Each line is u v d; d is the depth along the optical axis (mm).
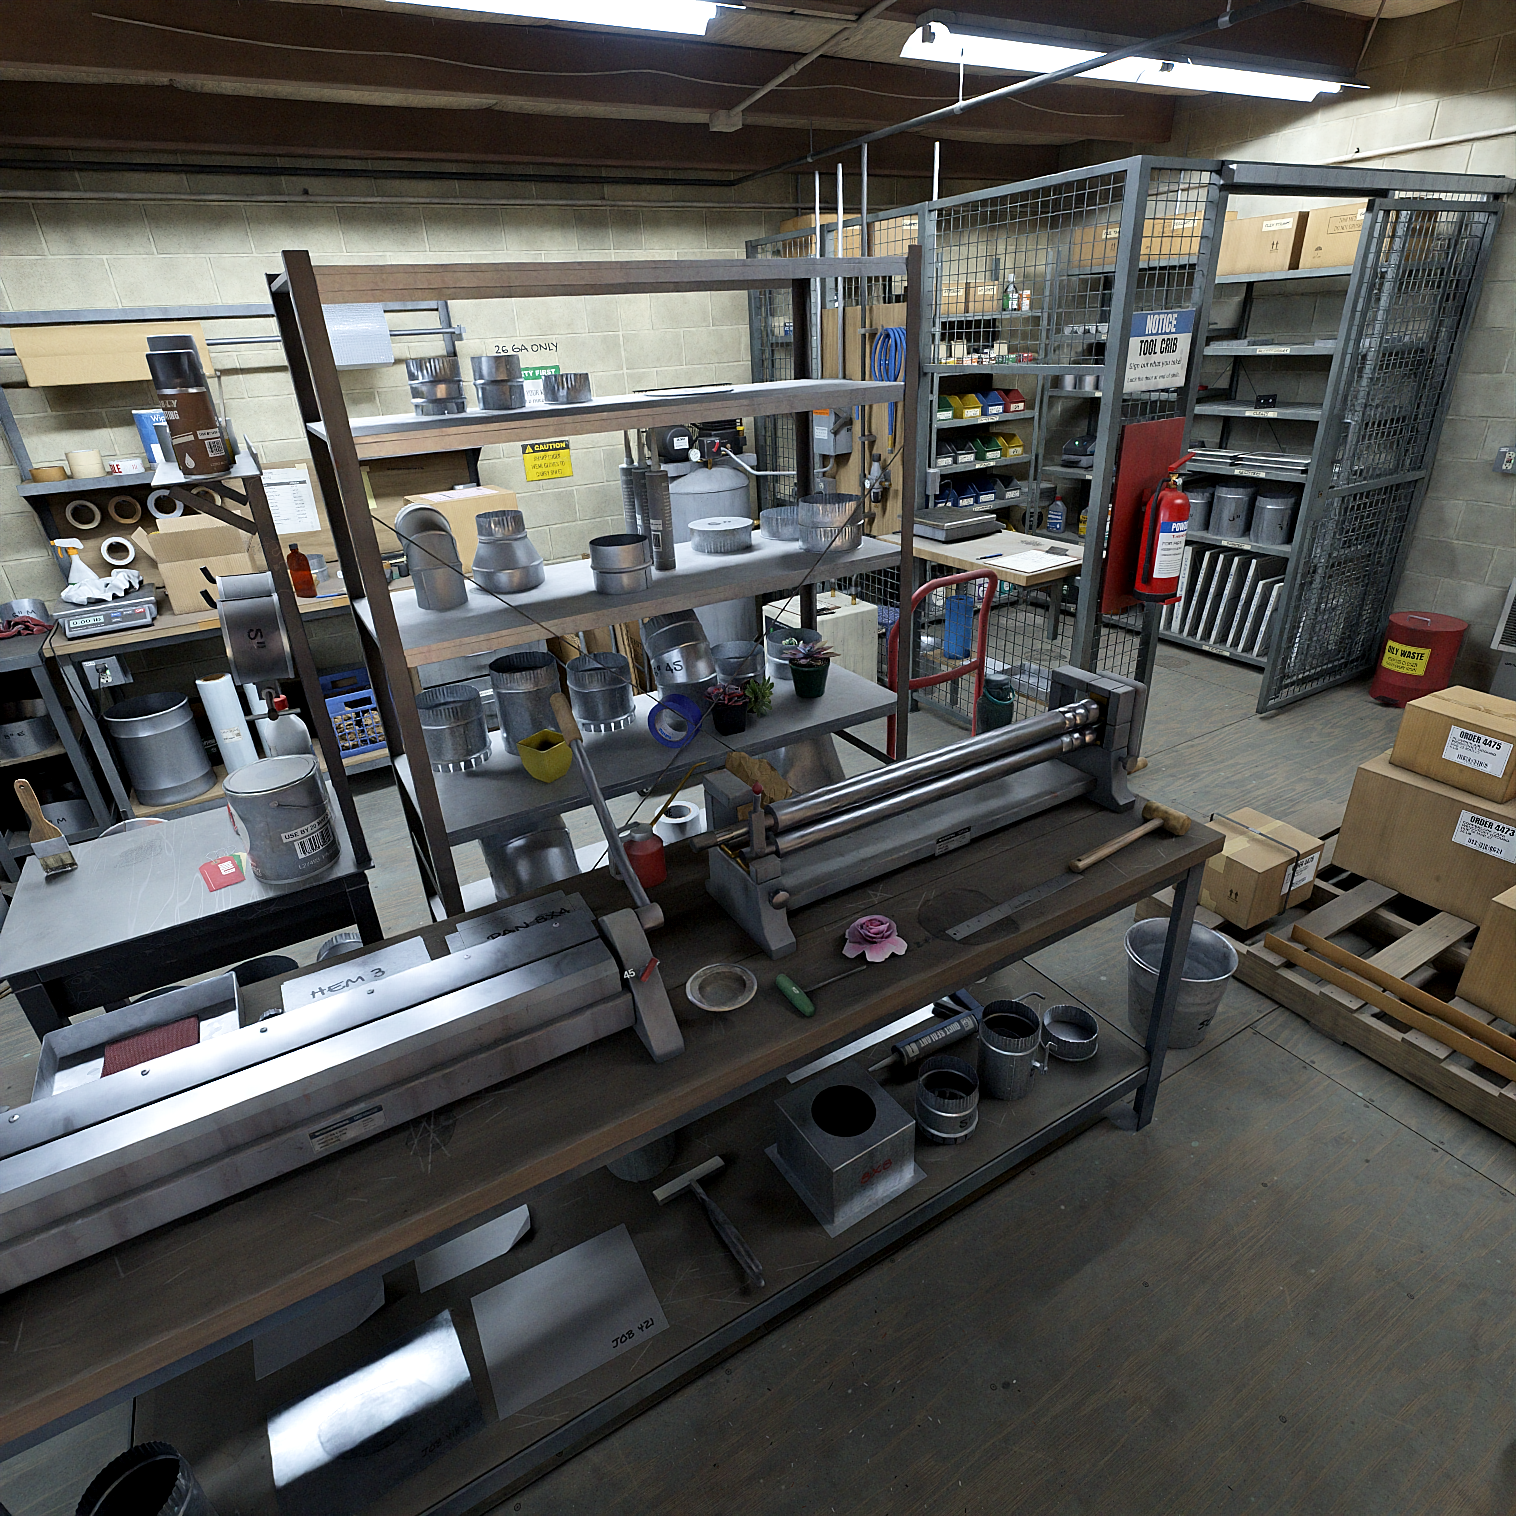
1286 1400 1572
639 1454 1547
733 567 1974
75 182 3259
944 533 3667
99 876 1677
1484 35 3573
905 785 1592
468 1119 1207
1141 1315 1717
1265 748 3863
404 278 1356
